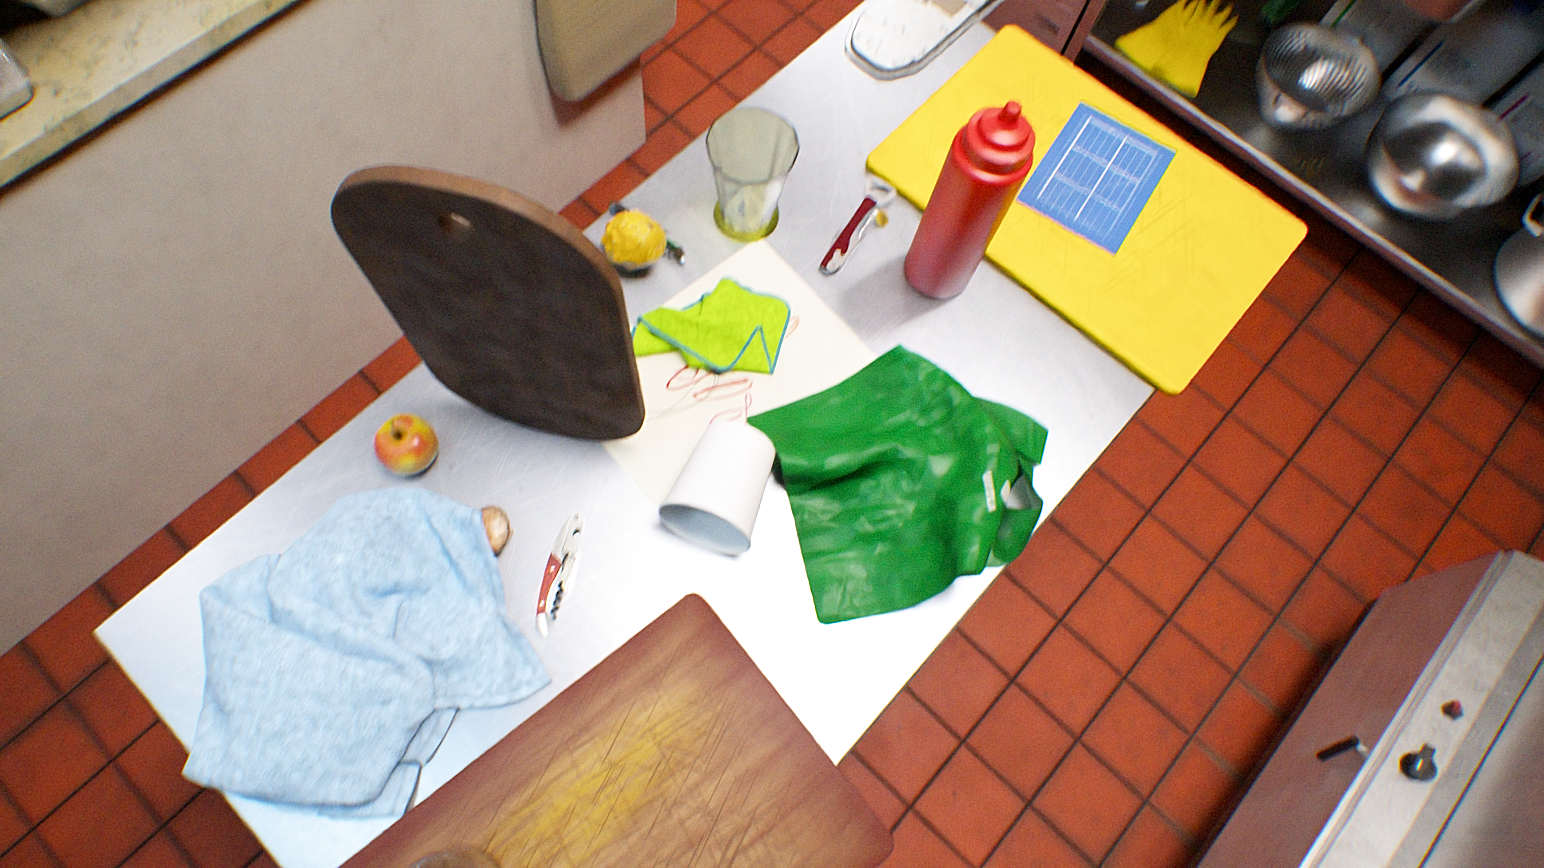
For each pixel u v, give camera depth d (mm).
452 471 914
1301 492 1925
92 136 1156
